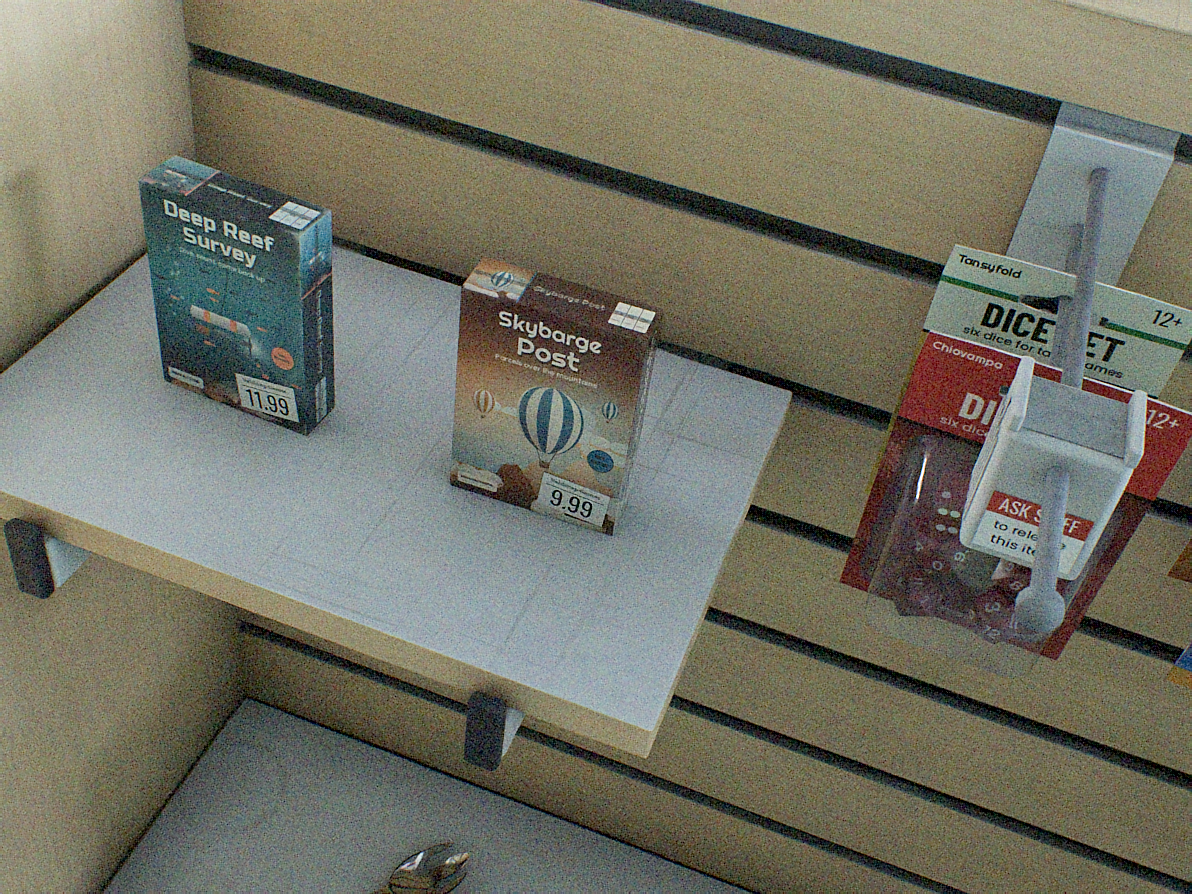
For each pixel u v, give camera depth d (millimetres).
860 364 562
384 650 455
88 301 571
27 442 494
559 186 559
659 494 516
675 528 503
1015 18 457
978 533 366
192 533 471
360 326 571
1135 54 450
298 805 820
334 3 543
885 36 475
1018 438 344
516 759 820
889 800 725
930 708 672
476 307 448
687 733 749
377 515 489
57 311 553
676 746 759
